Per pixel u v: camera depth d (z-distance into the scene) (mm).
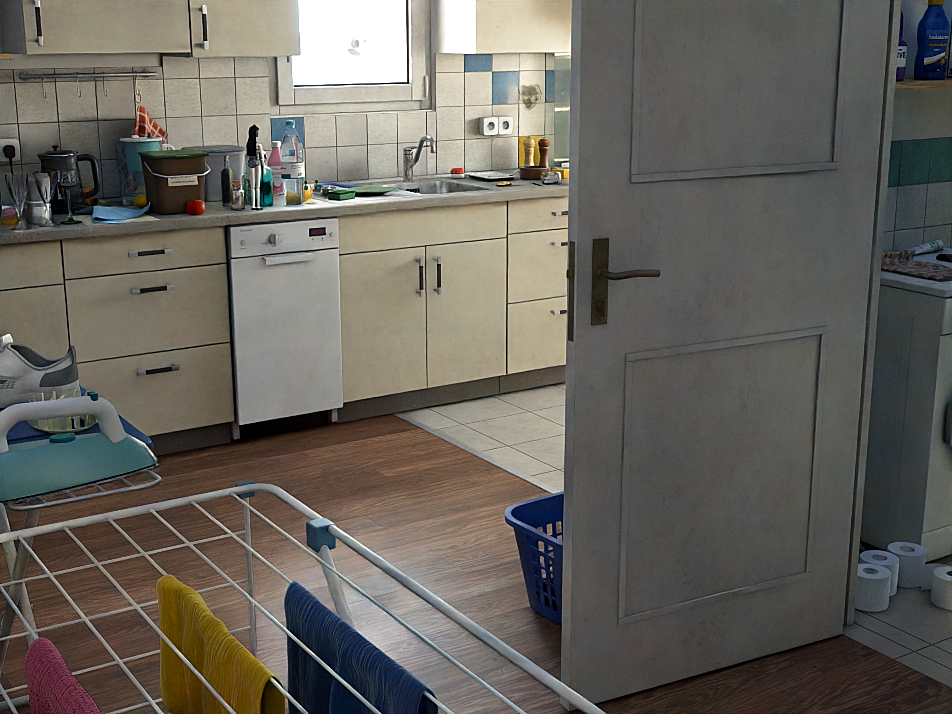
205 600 3668
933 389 3734
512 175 5777
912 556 3723
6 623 2692
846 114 3051
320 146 5553
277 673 3256
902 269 3888
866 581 3579
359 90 5611
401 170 5792
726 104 2882
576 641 3021
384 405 5391
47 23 4533
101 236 4542
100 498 4457
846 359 3227
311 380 5085
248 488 1883
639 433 2972
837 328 3190
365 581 3793
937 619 3549
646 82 2770
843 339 3208
